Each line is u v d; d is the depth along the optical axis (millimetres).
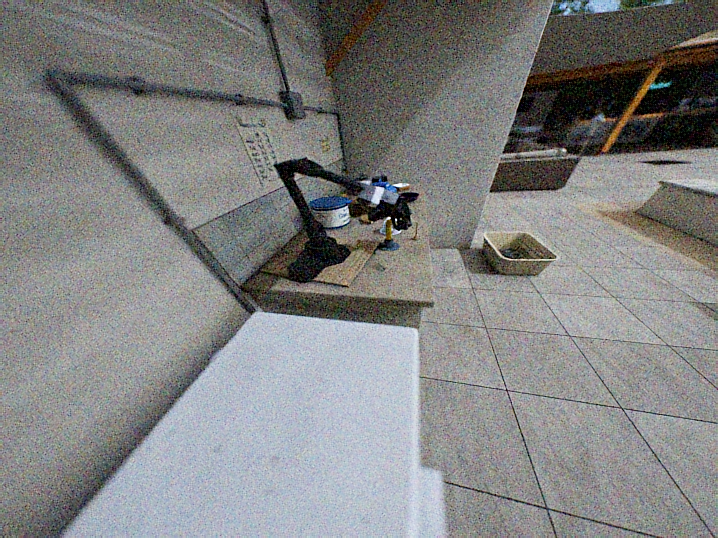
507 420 996
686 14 2634
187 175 592
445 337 1408
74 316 406
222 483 367
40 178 359
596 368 1155
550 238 2358
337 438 406
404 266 803
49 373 381
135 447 515
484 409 1042
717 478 788
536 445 913
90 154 412
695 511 731
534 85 7584
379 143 1743
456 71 1359
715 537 685
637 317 1402
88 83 387
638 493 776
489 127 1531
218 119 673
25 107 341
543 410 1016
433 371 1224
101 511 352
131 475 388
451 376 1191
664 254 1934
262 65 845
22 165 342
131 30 459
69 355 403
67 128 383
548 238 2362
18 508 359
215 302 706
